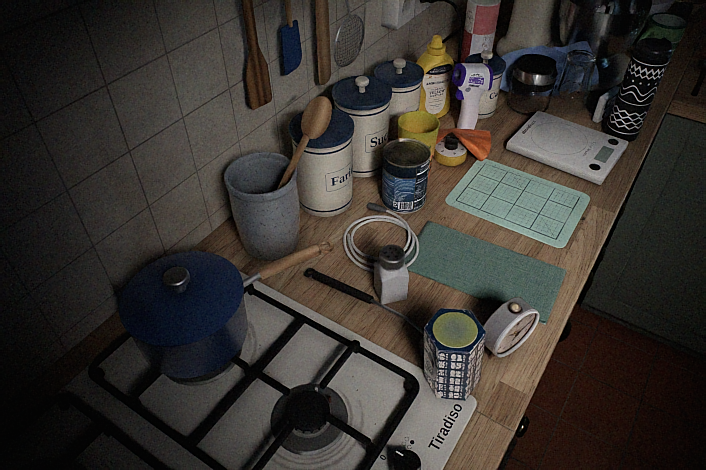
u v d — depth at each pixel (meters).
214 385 0.796
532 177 1.140
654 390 1.806
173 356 0.714
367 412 0.765
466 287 0.929
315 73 1.120
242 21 0.891
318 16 0.995
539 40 1.467
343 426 0.708
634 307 1.833
